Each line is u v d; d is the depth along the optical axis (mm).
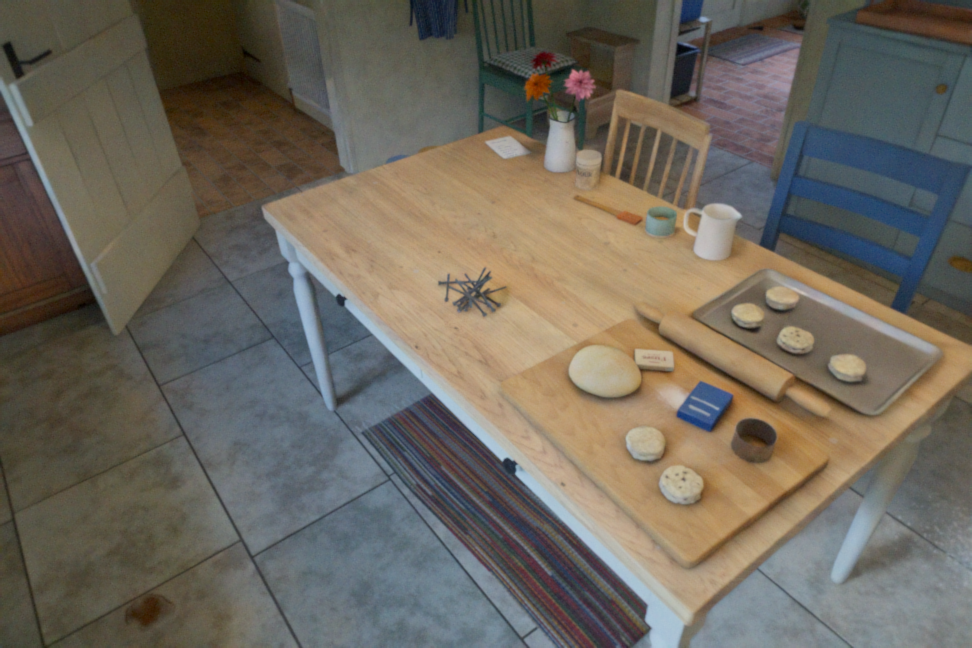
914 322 1392
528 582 1807
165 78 5022
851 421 1188
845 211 2833
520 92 3552
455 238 1721
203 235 3333
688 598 944
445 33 3555
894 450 1470
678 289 1514
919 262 1665
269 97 4826
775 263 1579
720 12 5530
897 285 2793
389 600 1792
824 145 1742
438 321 1456
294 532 1973
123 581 1864
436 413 2311
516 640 1695
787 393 1207
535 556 1867
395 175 2016
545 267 1603
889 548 1853
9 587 1862
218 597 1817
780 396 1210
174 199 3085
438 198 1892
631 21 3910
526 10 3957
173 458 2208
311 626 1744
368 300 1526
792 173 1813
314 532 1967
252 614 1775
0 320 2721
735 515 1021
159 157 2997
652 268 1582
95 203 2558
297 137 4240
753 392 1253
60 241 2703
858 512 1628
